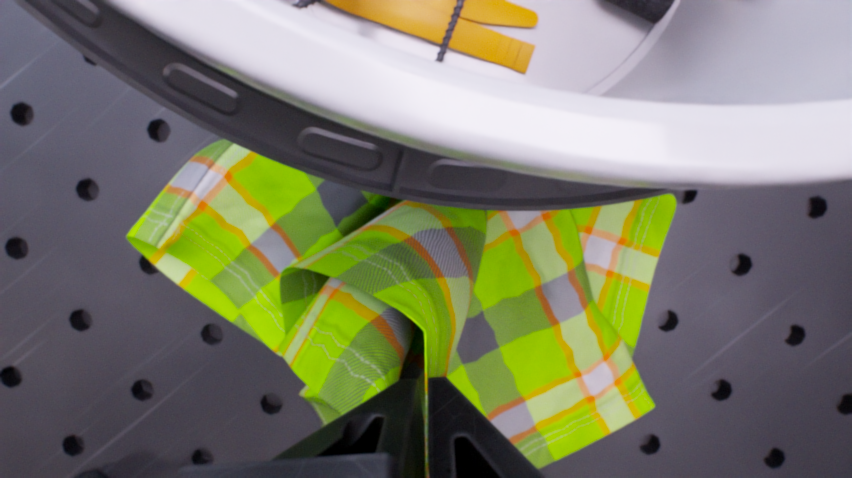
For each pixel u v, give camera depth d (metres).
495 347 0.311
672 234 0.313
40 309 0.312
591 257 0.311
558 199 0.151
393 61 0.064
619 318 0.316
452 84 0.065
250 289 0.310
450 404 0.118
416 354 0.234
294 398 0.319
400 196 0.140
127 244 0.310
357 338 0.171
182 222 0.284
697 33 0.249
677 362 0.320
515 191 0.149
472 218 0.215
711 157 0.066
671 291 0.316
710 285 0.316
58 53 0.300
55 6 0.110
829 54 0.134
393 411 0.108
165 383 0.317
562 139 0.065
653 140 0.065
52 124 0.303
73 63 0.301
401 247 0.181
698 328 0.318
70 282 0.311
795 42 0.162
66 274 0.311
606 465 0.325
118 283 0.312
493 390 0.314
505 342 0.310
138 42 0.115
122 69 0.115
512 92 0.065
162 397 0.318
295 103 0.073
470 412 0.115
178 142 0.305
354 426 0.106
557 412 0.317
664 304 0.317
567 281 0.295
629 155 0.065
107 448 0.320
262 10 0.064
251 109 0.126
